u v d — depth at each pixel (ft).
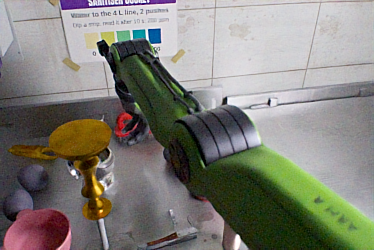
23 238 2.128
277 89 3.435
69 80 2.915
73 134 1.612
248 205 0.906
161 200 2.464
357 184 2.524
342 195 2.434
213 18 2.866
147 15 2.727
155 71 1.647
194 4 2.765
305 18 3.045
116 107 3.081
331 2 3.005
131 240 2.186
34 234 2.164
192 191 1.218
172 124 1.349
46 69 2.817
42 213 2.170
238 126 1.170
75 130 1.639
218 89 3.200
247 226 0.902
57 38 2.691
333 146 2.898
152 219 2.324
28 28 2.598
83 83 2.958
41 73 2.828
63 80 2.904
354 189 2.482
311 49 3.246
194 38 2.933
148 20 2.752
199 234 2.224
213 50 3.036
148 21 2.756
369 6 3.104
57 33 2.669
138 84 1.651
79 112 3.032
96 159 1.697
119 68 1.834
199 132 1.126
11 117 2.920
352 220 0.760
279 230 0.816
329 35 3.198
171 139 1.220
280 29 3.056
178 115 1.364
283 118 3.249
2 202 2.442
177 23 2.817
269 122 3.192
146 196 2.496
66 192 2.530
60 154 1.495
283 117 3.263
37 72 2.815
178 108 1.395
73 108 2.997
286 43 3.152
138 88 1.635
